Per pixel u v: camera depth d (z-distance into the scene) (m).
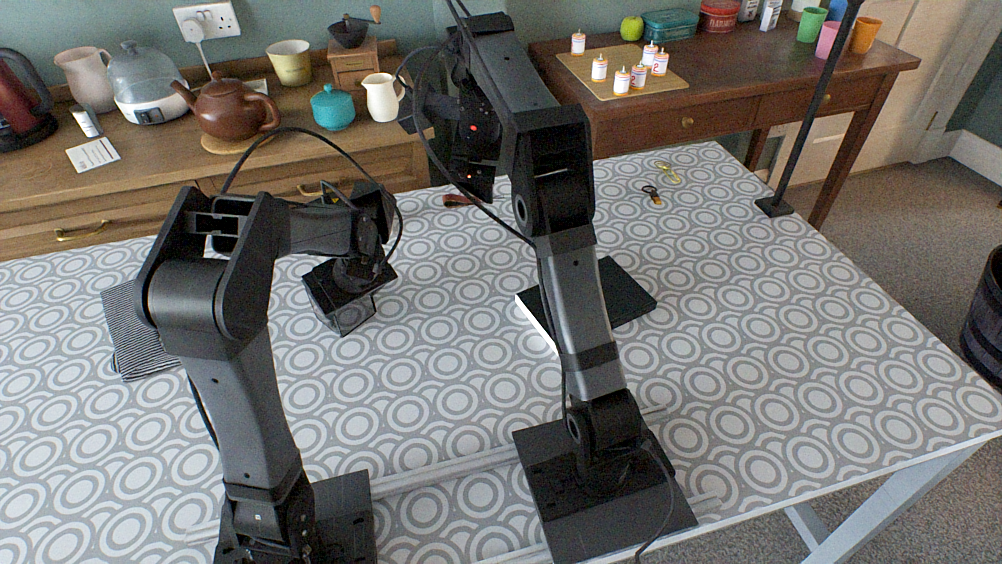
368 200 0.741
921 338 0.899
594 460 0.639
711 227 1.128
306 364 0.885
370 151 1.309
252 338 0.453
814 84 1.546
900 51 1.652
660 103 1.431
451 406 0.821
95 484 0.738
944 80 2.484
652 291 0.993
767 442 0.766
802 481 0.723
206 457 0.766
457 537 0.679
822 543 1.207
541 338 0.916
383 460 0.758
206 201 0.473
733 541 1.443
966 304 2.058
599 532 0.655
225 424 0.494
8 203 1.115
